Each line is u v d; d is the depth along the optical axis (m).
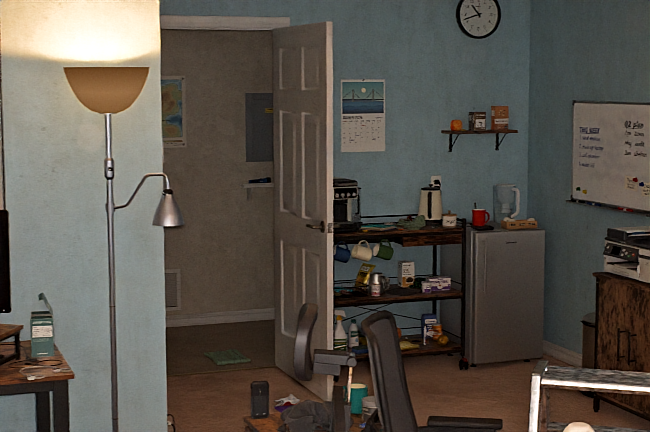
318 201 6.392
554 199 7.391
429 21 7.336
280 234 7.015
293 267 6.823
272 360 7.402
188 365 7.279
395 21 7.258
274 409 6.301
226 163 8.435
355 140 7.244
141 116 4.671
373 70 7.243
